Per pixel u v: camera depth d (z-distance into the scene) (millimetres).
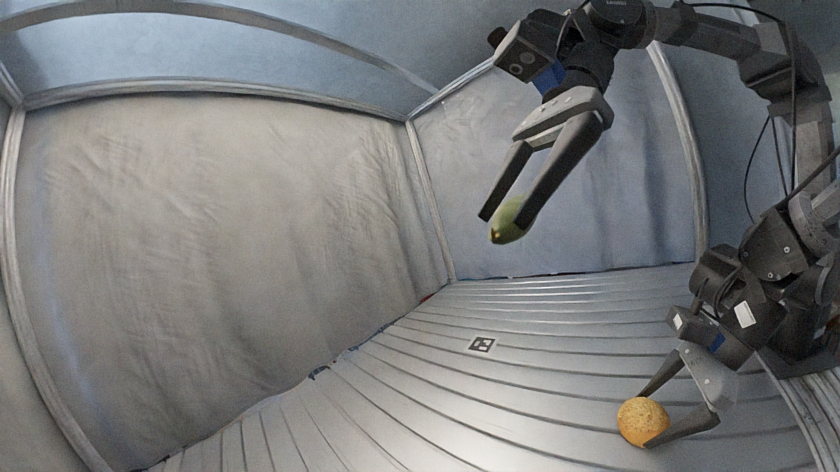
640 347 268
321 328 554
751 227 70
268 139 487
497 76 666
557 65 125
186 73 587
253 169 460
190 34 418
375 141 823
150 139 243
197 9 149
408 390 382
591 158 563
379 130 853
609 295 468
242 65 774
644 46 108
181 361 263
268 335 430
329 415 337
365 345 622
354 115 745
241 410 340
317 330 541
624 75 403
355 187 727
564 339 388
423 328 649
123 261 200
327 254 611
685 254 420
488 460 199
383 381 428
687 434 83
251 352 399
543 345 397
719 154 527
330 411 349
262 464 209
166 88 241
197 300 330
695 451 78
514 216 126
